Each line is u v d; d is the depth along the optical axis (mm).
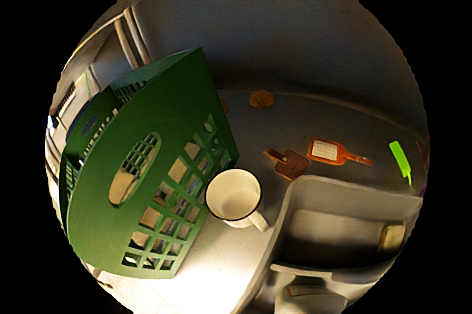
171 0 309
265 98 444
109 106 403
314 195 215
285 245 231
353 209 198
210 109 232
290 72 467
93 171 89
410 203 103
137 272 131
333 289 134
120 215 121
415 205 89
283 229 200
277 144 373
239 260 233
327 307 54
